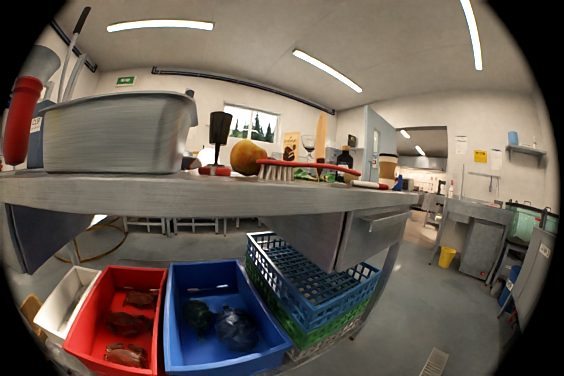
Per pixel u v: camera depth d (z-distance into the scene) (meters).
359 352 0.517
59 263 0.407
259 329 0.553
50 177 0.050
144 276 0.603
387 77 1.722
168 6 0.622
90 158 0.110
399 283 1.107
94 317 0.226
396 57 1.216
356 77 2.013
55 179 0.055
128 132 0.131
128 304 0.451
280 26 1.208
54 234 0.113
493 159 0.739
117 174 0.129
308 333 0.368
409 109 2.002
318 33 1.250
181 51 1.503
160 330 0.358
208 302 0.680
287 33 1.324
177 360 0.256
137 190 0.115
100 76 1.152
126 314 0.359
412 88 1.699
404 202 0.398
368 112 1.863
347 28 1.051
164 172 0.176
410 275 1.197
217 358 0.368
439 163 4.309
